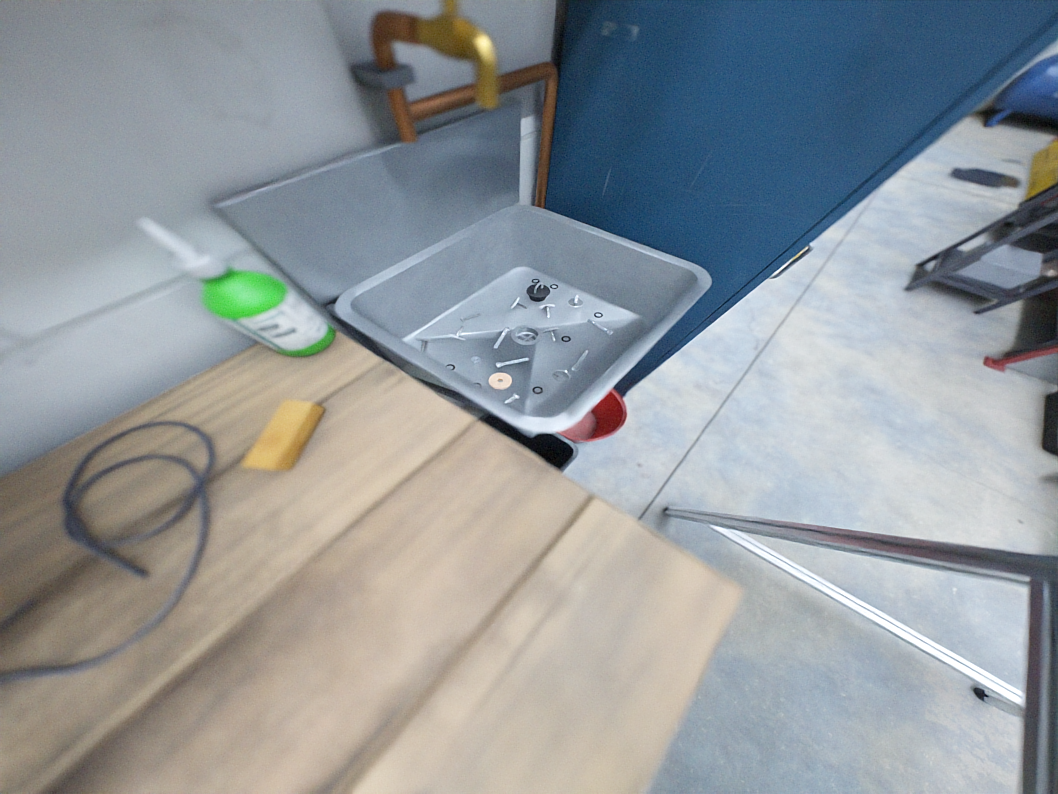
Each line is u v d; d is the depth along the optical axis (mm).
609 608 241
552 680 218
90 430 332
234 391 339
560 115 462
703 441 1203
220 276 257
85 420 322
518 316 589
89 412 320
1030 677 265
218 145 252
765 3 284
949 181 2350
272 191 288
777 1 280
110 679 216
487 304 605
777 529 606
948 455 1187
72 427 318
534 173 554
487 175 462
